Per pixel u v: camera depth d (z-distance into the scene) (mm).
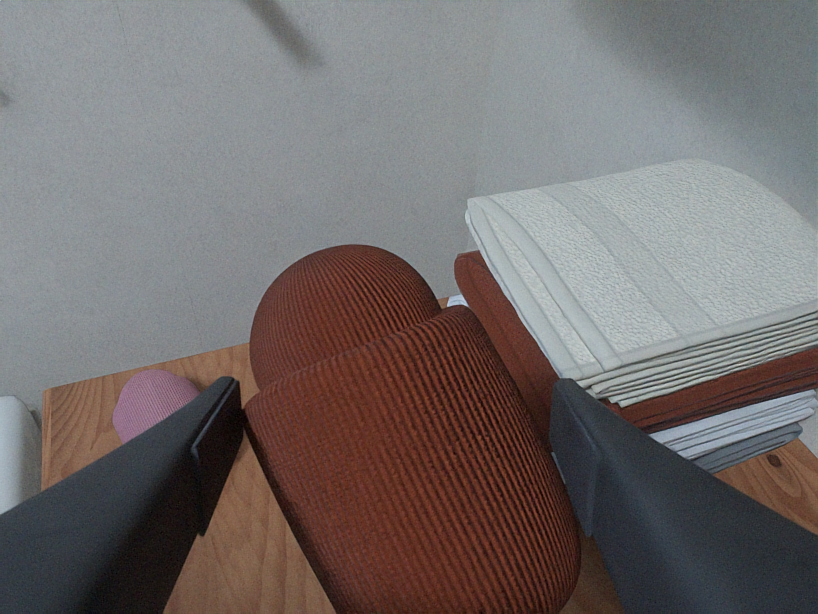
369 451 131
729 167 522
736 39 491
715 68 514
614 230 418
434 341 136
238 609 401
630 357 344
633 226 422
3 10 628
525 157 820
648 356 347
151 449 117
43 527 94
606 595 417
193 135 774
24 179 739
